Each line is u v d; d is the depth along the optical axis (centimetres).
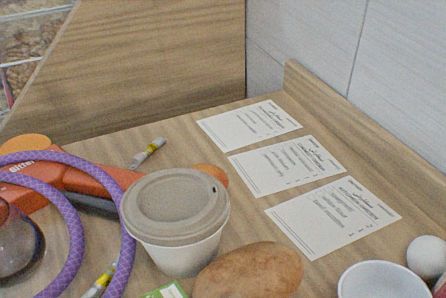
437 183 45.4
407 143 49.8
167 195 39.0
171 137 60.6
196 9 69.8
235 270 37.4
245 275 36.9
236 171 55.1
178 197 38.7
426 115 45.5
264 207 50.4
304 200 51.0
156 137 60.7
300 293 41.9
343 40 53.5
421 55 43.1
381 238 46.6
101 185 49.6
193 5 69.0
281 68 70.7
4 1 103.6
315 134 60.4
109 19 65.2
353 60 53.3
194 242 36.0
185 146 59.0
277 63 71.3
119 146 59.4
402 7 42.9
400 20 43.8
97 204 47.6
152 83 76.6
